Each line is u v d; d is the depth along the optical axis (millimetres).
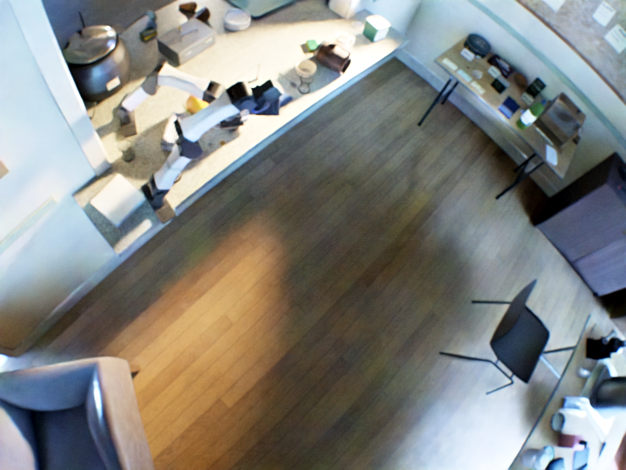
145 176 1516
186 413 2012
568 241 2647
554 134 2329
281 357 2220
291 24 1977
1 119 892
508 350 1996
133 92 1380
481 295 2575
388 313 2421
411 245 2619
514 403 2324
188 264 2324
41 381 1313
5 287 1434
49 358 1961
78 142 1239
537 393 2375
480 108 3034
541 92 2481
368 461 2066
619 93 1953
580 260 2651
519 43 2345
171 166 1268
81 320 2083
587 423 1611
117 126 1578
